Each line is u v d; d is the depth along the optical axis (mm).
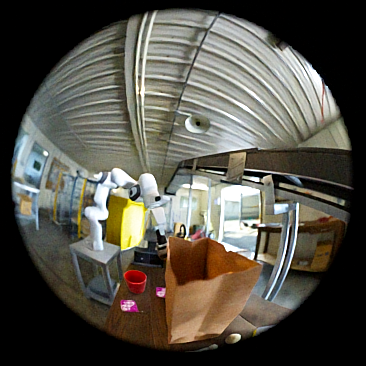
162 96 881
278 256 212
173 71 574
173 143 1818
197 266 283
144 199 441
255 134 1234
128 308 97
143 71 513
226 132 1368
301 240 611
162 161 2579
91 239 482
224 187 3642
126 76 528
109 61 277
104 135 1531
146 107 1020
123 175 589
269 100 604
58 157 1665
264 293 135
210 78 616
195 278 264
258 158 322
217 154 656
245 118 1015
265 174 644
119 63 360
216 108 990
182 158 2351
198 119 1112
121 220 1639
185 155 2207
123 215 1672
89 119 1022
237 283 87
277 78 282
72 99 471
